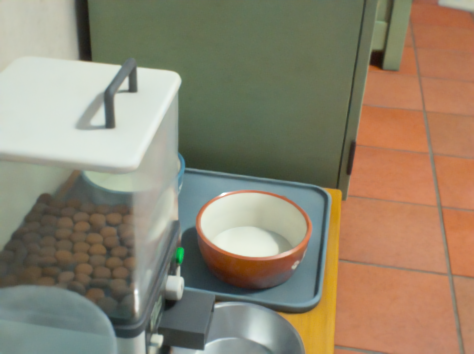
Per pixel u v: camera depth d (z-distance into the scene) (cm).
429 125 159.0
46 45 97.4
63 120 59.3
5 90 63.6
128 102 62.5
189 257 95.6
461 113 164.6
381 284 112.9
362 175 140.1
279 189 110.4
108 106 57.2
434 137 154.4
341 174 114.4
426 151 149.1
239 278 89.0
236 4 101.6
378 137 153.4
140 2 103.9
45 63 68.8
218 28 104.1
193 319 72.5
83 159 54.4
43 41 96.2
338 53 103.1
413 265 117.2
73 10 106.0
